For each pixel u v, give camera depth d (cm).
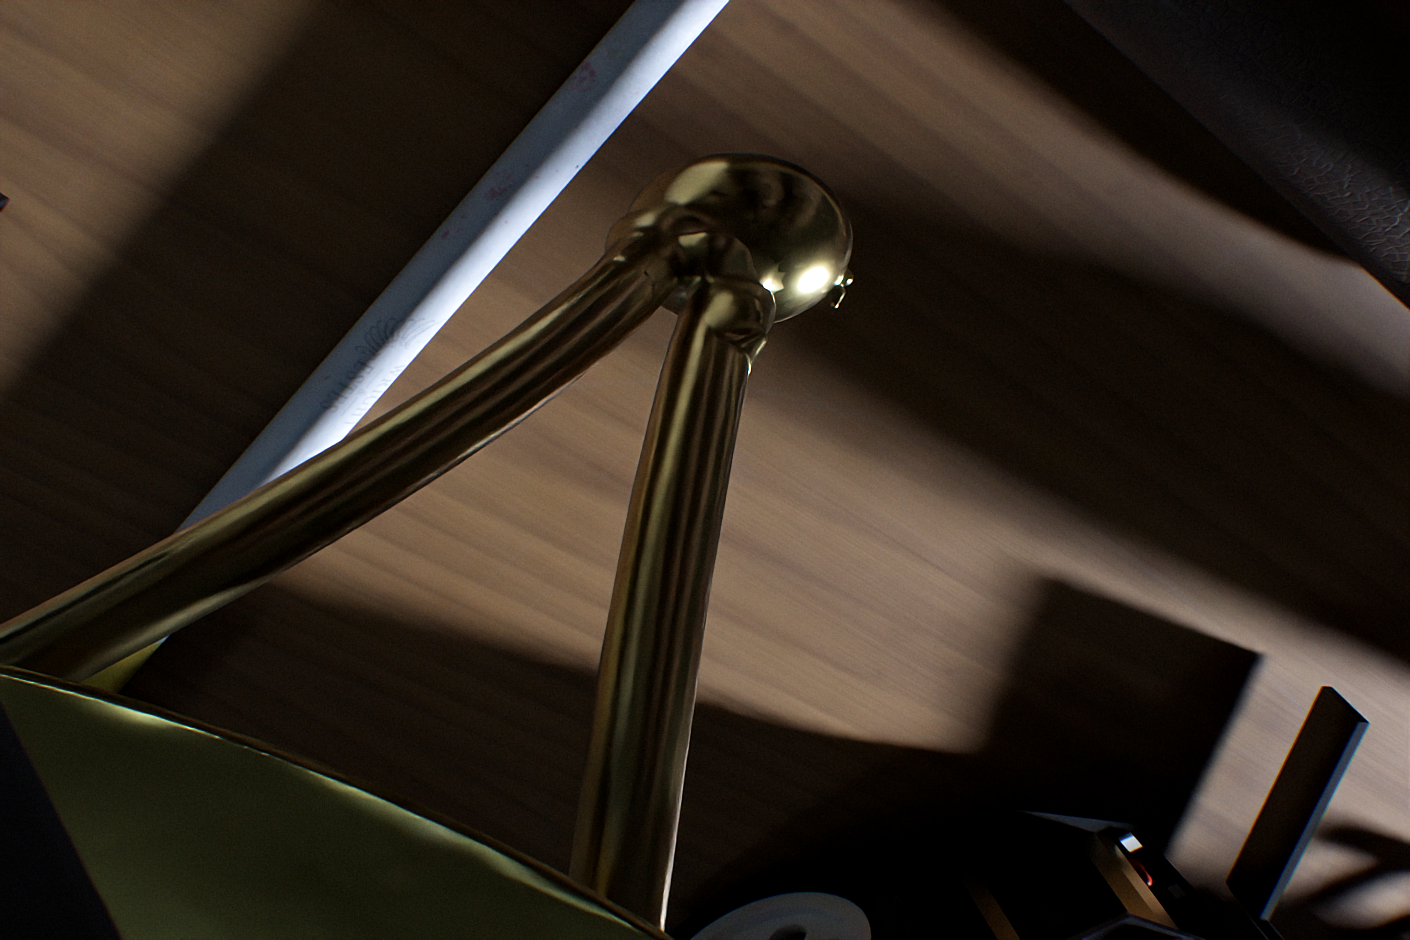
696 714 32.9
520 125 27.9
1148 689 34.2
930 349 30.5
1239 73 25.5
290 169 27.7
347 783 7.6
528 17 27.2
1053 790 34.9
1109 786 35.0
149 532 29.9
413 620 31.3
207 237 27.9
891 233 29.5
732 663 32.6
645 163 28.4
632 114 28.1
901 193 29.3
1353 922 37.4
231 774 7.7
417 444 9.9
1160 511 32.5
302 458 28.8
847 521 31.7
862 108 28.6
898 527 31.9
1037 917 35.1
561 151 27.3
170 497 29.6
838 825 34.5
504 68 27.5
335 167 27.8
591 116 27.1
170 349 28.6
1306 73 25.6
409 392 29.5
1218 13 24.8
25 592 30.0
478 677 31.9
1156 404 31.6
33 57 26.4
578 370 10.7
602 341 10.9
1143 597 33.3
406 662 31.6
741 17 27.7
